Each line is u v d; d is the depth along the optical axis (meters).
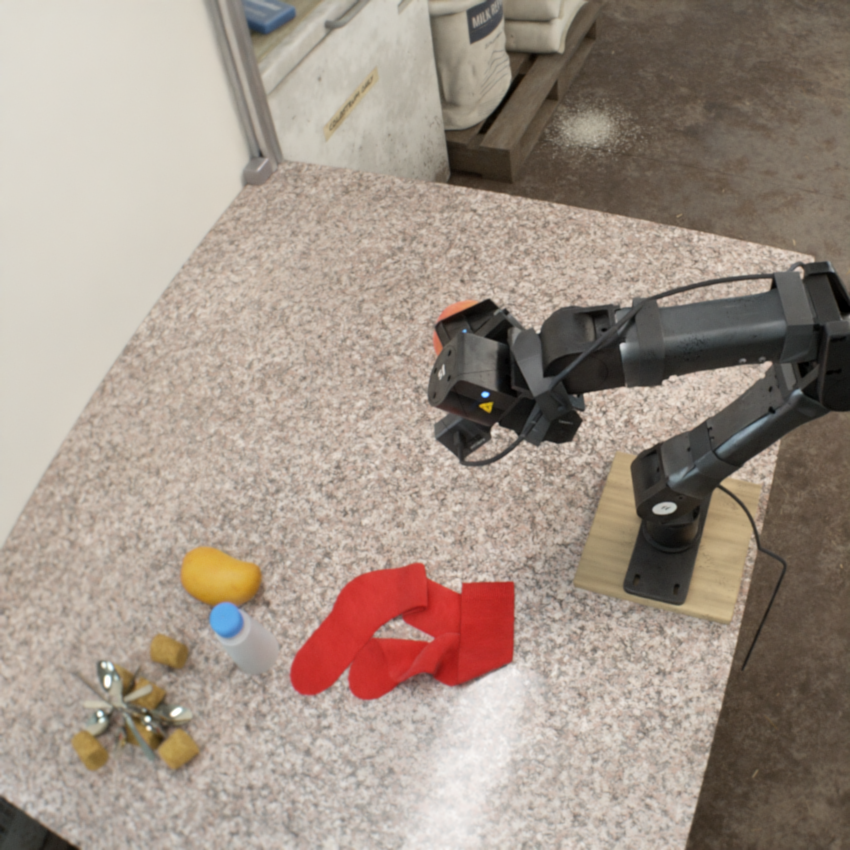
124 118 1.099
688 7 3.307
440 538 1.059
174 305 1.288
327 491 1.093
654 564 1.018
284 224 1.404
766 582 1.821
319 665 0.942
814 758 1.581
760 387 0.856
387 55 1.954
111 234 1.140
